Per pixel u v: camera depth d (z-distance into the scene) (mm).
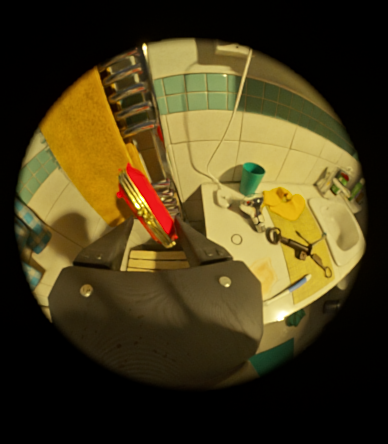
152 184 306
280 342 412
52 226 211
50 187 199
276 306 160
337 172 210
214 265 56
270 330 531
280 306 157
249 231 282
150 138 262
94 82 60
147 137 258
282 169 333
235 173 370
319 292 137
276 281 195
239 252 254
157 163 334
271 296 178
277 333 487
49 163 176
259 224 262
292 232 257
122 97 113
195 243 83
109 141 168
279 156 291
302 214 285
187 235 94
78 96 66
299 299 149
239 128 238
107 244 62
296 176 348
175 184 325
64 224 268
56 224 230
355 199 281
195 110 207
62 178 250
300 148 244
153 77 101
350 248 151
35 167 120
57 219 236
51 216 209
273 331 515
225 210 330
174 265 564
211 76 129
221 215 321
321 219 246
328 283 136
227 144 283
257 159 315
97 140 159
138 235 789
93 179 242
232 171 363
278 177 367
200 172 370
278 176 363
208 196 369
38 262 126
